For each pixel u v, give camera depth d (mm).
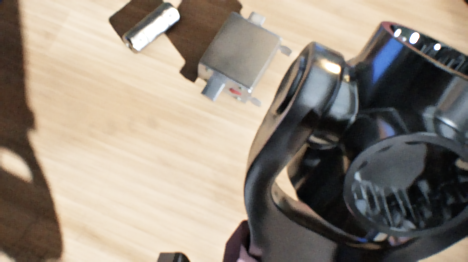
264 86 347
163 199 321
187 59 353
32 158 328
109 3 366
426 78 77
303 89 84
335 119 86
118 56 353
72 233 313
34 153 329
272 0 369
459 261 312
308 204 95
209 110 341
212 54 320
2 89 343
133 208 318
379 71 82
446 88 76
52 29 358
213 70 317
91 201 319
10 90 343
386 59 81
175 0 368
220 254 310
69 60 351
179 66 351
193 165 328
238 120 339
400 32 94
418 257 102
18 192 321
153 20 341
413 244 100
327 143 90
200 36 359
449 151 74
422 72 77
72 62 350
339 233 108
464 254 313
